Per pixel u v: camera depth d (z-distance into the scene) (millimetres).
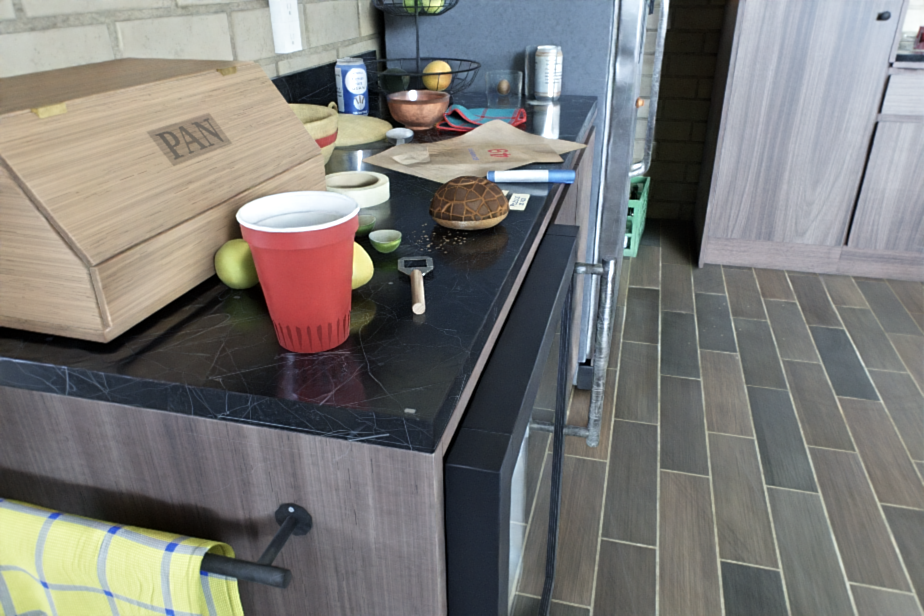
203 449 564
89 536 541
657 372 2278
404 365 561
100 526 545
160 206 633
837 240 2875
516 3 1717
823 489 1763
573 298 1064
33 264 569
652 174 3569
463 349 584
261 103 831
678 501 1727
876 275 2954
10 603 593
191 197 669
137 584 537
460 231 848
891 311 2669
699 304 2736
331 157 1189
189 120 716
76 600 567
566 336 1068
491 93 1790
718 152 2841
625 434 1976
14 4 820
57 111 587
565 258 924
